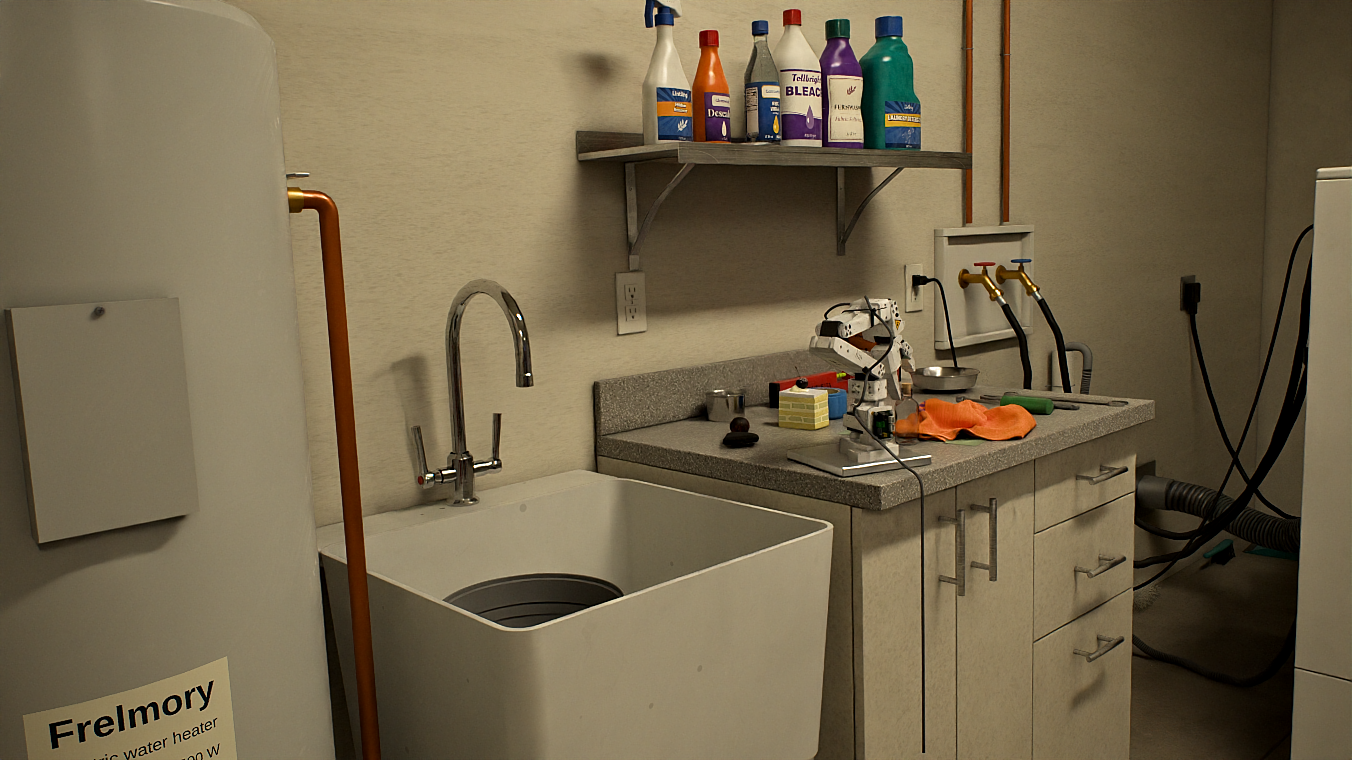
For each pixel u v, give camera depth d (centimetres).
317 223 159.4
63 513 83.8
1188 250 373.9
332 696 166.6
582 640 121.6
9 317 81.0
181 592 92.2
